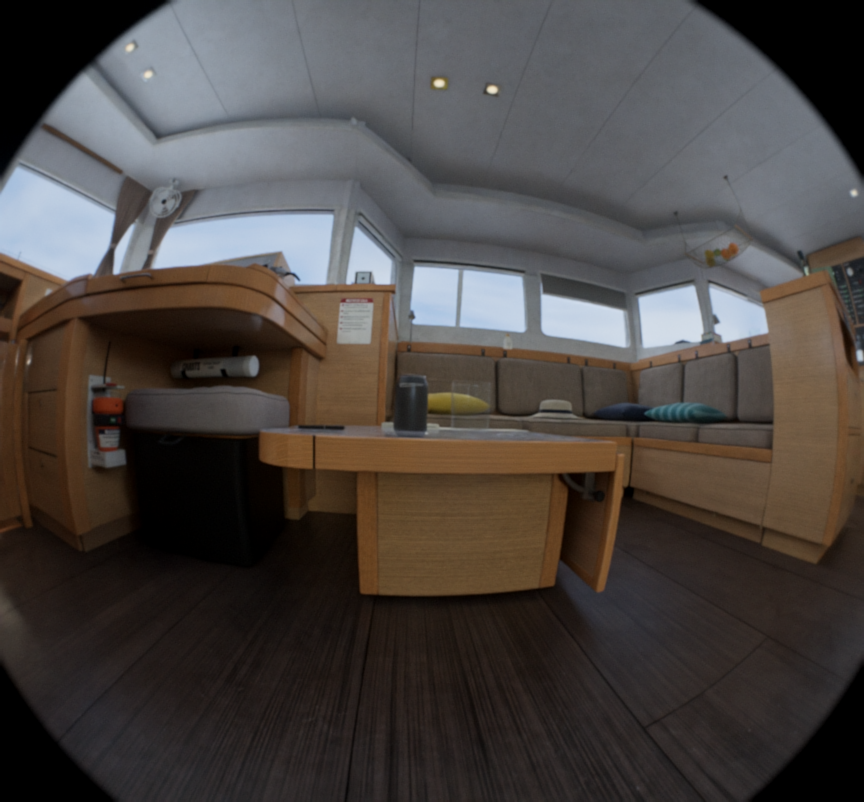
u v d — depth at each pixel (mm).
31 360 356
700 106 469
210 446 666
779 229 902
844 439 278
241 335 836
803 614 201
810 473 423
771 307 568
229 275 574
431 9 379
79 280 373
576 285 2290
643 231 1821
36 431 368
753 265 1389
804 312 413
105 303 429
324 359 1271
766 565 478
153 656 263
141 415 586
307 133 1014
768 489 613
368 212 1662
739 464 775
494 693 351
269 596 580
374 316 1284
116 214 806
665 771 104
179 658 293
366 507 626
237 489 681
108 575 404
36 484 366
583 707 286
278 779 146
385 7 354
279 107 866
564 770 176
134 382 696
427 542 641
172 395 608
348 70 721
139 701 154
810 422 438
